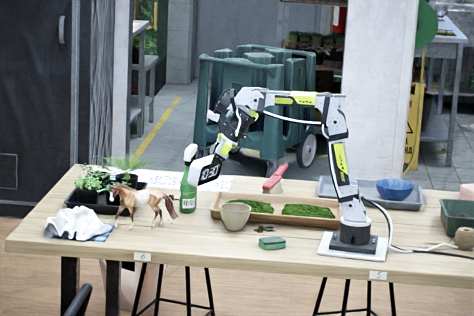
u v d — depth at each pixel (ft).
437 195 12.661
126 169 11.825
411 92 24.953
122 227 10.888
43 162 18.542
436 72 31.360
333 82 29.193
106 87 19.669
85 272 16.437
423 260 10.386
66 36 17.954
